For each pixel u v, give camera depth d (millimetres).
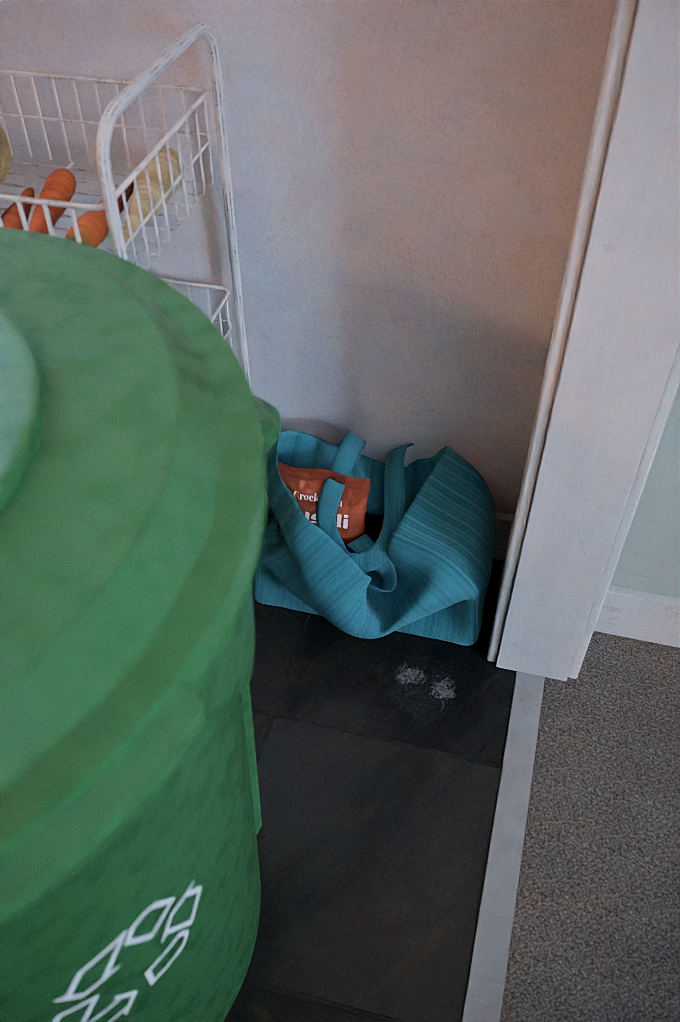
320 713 1214
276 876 1064
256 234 1097
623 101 682
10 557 436
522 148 938
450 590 1183
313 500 1233
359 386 1231
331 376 1231
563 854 1081
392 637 1298
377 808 1122
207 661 449
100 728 402
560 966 993
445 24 868
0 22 978
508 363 1141
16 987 520
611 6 819
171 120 1015
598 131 709
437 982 983
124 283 644
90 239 883
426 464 1297
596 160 726
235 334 1220
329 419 1290
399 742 1184
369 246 1070
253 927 951
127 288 597
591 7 824
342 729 1198
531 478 997
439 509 1218
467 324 1115
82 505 459
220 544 476
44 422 503
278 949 1007
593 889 1051
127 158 1031
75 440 493
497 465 1272
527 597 1136
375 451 1312
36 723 392
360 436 1298
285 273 1128
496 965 992
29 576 428
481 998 968
